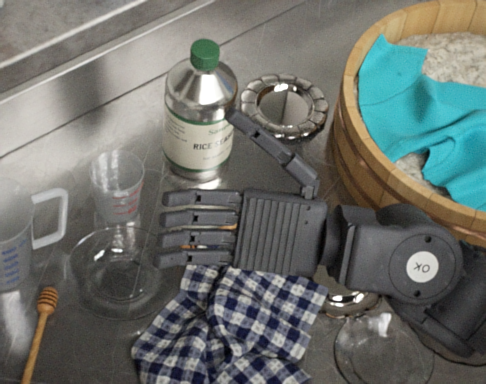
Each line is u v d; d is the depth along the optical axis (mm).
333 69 1510
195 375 1117
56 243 1262
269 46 1528
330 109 1456
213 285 1226
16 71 757
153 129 1399
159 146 1380
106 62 1359
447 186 1283
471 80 1435
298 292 1242
